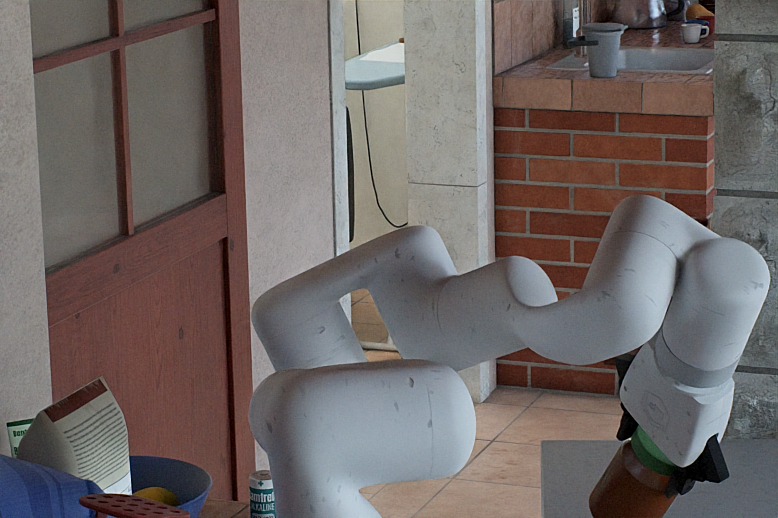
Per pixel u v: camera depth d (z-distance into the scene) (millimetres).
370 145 7742
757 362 3311
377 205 7782
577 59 6501
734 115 3240
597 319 1908
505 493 5577
